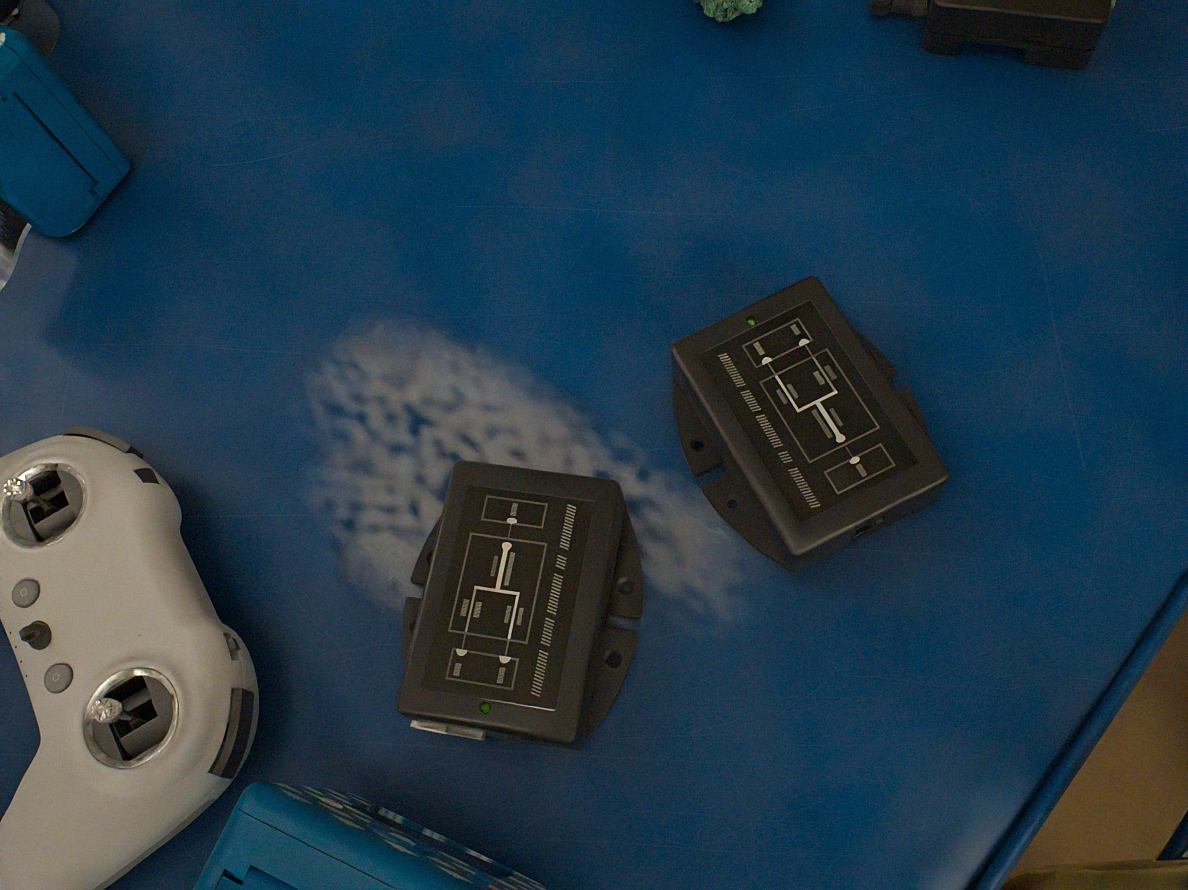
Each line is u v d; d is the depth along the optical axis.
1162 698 1.045
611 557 0.383
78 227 0.483
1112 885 0.399
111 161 0.481
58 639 0.369
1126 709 1.046
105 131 0.474
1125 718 1.043
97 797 0.349
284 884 0.287
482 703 0.361
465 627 0.371
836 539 0.372
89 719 0.356
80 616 0.372
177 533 0.400
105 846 0.347
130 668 0.361
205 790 0.354
